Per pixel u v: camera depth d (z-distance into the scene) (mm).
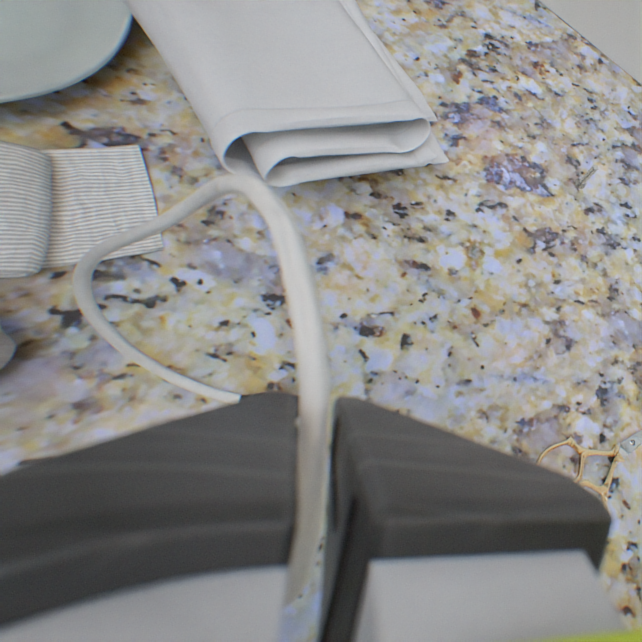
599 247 411
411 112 290
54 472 58
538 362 358
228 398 275
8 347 242
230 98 242
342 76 288
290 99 260
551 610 54
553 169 420
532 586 57
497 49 441
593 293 394
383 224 349
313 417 99
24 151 273
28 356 260
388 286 336
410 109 290
